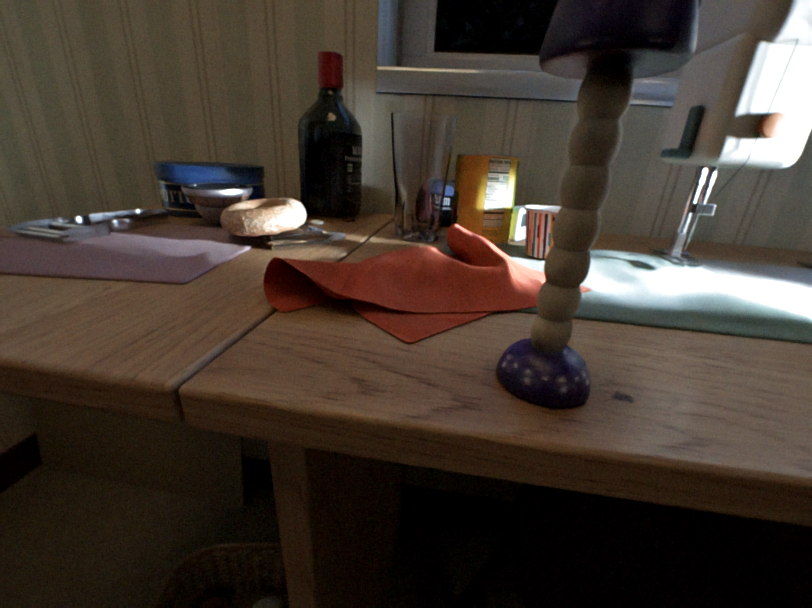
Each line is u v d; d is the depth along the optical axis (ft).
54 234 1.096
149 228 1.342
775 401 0.527
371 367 0.552
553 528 1.397
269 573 2.338
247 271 0.948
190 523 2.791
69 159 2.285
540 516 1.440
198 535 2.708
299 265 0.788
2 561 2.427
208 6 1.843
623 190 1.876
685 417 0.481
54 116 2.191
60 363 0.511
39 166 2.336
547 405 0.482
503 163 1.293
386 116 1.915
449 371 0.555
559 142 1.838
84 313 0.664
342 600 0.984
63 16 1.964
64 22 1.975
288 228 1.190
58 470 3.149
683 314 0.828
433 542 2.776
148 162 2.212
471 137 1.892
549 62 0.380
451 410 0.468
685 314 0.829
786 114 0.847
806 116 0.842
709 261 1.359
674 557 1.314
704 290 0.967
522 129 1.842
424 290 0.841
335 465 0.769
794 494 0.394
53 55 2.053
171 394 0.486
